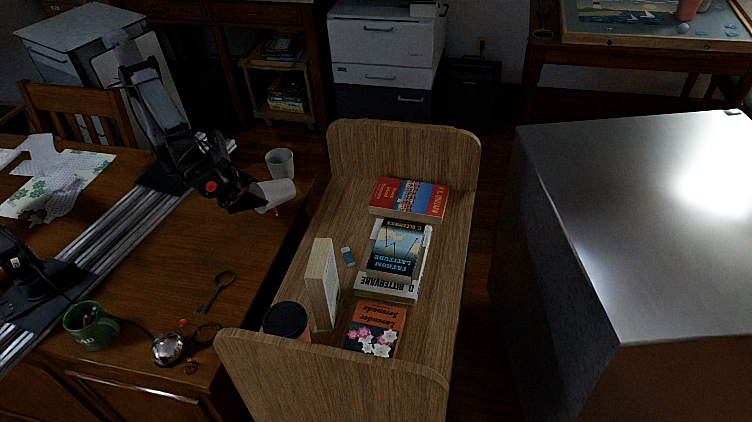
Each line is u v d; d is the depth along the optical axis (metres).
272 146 2.957
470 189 1.376
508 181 1.595
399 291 1.103
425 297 1.122
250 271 1.259
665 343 0.942
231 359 0.913
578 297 1.106
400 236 1.183
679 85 2.805
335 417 0.989
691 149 1.341
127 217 1.397
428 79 2.525
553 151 1.367
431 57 2.436
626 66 2.154
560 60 2.207
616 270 1.052
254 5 2.460
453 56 3.016
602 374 1.019
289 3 2.410
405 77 2.549
